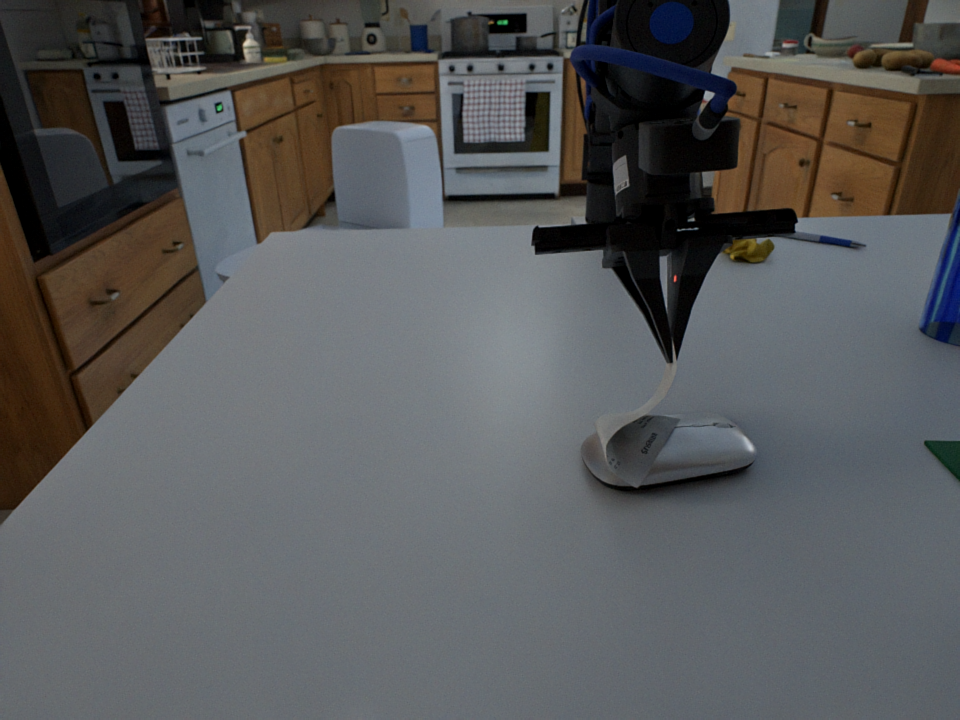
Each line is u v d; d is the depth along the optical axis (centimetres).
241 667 30.2
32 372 147.0
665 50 36.0
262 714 28.1
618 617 32.3
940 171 181.3
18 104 131.9
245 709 28.3
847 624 31.7
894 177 184.4
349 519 39.2
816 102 223.7
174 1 318.6
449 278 76.6
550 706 28.2
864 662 29.8
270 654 30.8
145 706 28.5
